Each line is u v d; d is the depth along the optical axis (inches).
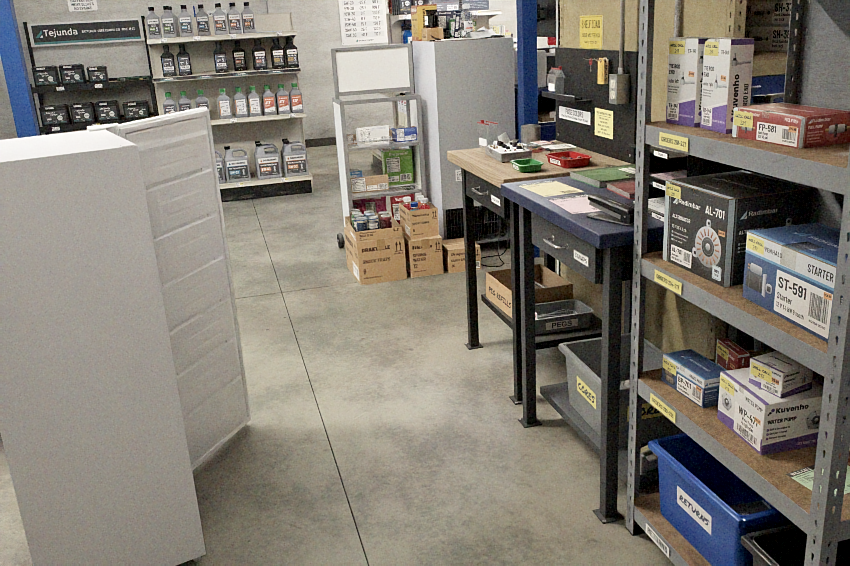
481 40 185.44
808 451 70.00
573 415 108.57
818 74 78.86
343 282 185.29
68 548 82.79
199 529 90.06
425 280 183.42
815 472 60.08
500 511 97.32
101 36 347.54
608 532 92.31
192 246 104.45
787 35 104.57
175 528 88.50
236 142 288.63
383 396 128.52
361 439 115.78
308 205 264.75
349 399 128.16
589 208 92.29
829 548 60.87
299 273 193.77
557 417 118.83
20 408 77.03
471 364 138.35
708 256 73.18
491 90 189.49
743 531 74.03
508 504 98.61
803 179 57.31
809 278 60.28
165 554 88.63
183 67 262.14
